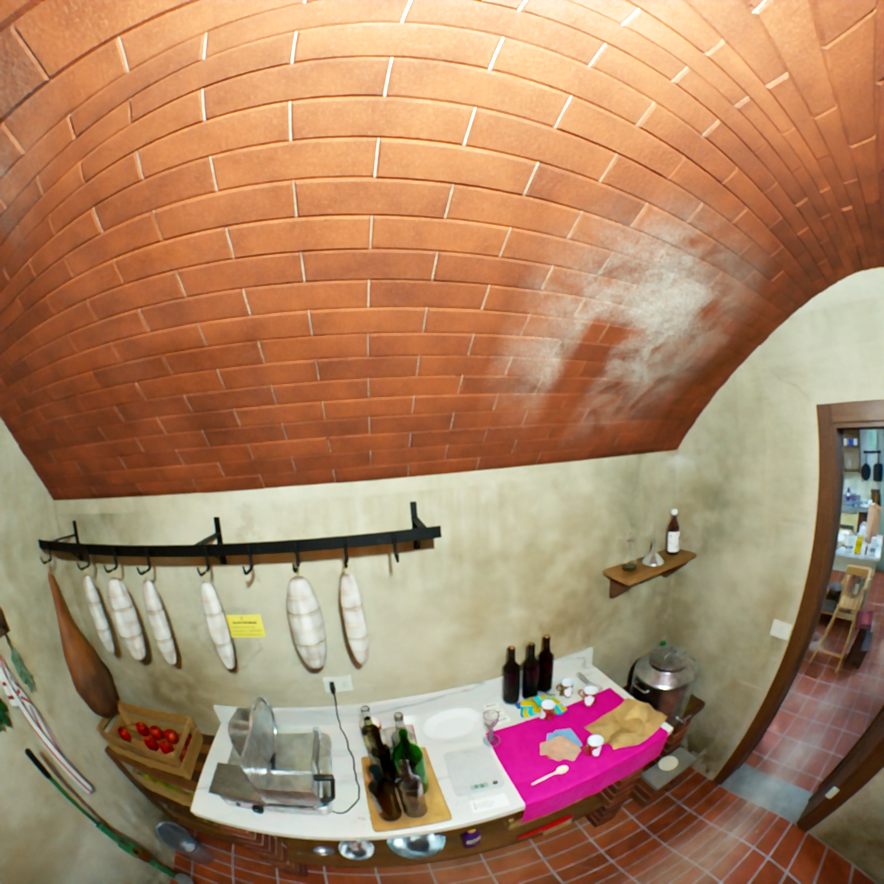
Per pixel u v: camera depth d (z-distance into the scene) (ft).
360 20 0.381
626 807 2.954
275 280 1.795
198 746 2.702
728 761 2.385
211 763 2.306
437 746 3.193
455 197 1.510
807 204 0.732
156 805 1.445
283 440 3.113
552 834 2.851
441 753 3.066
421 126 1.076
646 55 0.369
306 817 1.875
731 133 0.649
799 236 1.195
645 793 2.904
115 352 1.786
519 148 1.220
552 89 0.843
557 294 2.304
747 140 0.606
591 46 0.472
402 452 3.595
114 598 2.107
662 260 1.976
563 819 2.615
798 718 2.135
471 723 3.565
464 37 0.556
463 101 0.950
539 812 2.147
